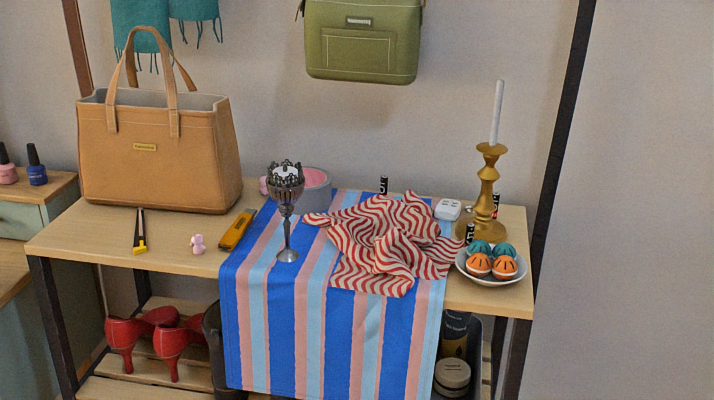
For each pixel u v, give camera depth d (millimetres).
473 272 967
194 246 1029
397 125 1214
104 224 1110
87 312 1464
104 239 1068
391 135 1225
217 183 1111
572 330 1355
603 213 1222
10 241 1315
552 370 1411
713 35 1047
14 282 1194
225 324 1039
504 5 1082
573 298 1319
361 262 1016
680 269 1247
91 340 1494
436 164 1236
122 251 1039
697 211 1188
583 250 1265
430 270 995
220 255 1036
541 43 1100
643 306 1299
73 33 1188
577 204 1223
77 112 1093
